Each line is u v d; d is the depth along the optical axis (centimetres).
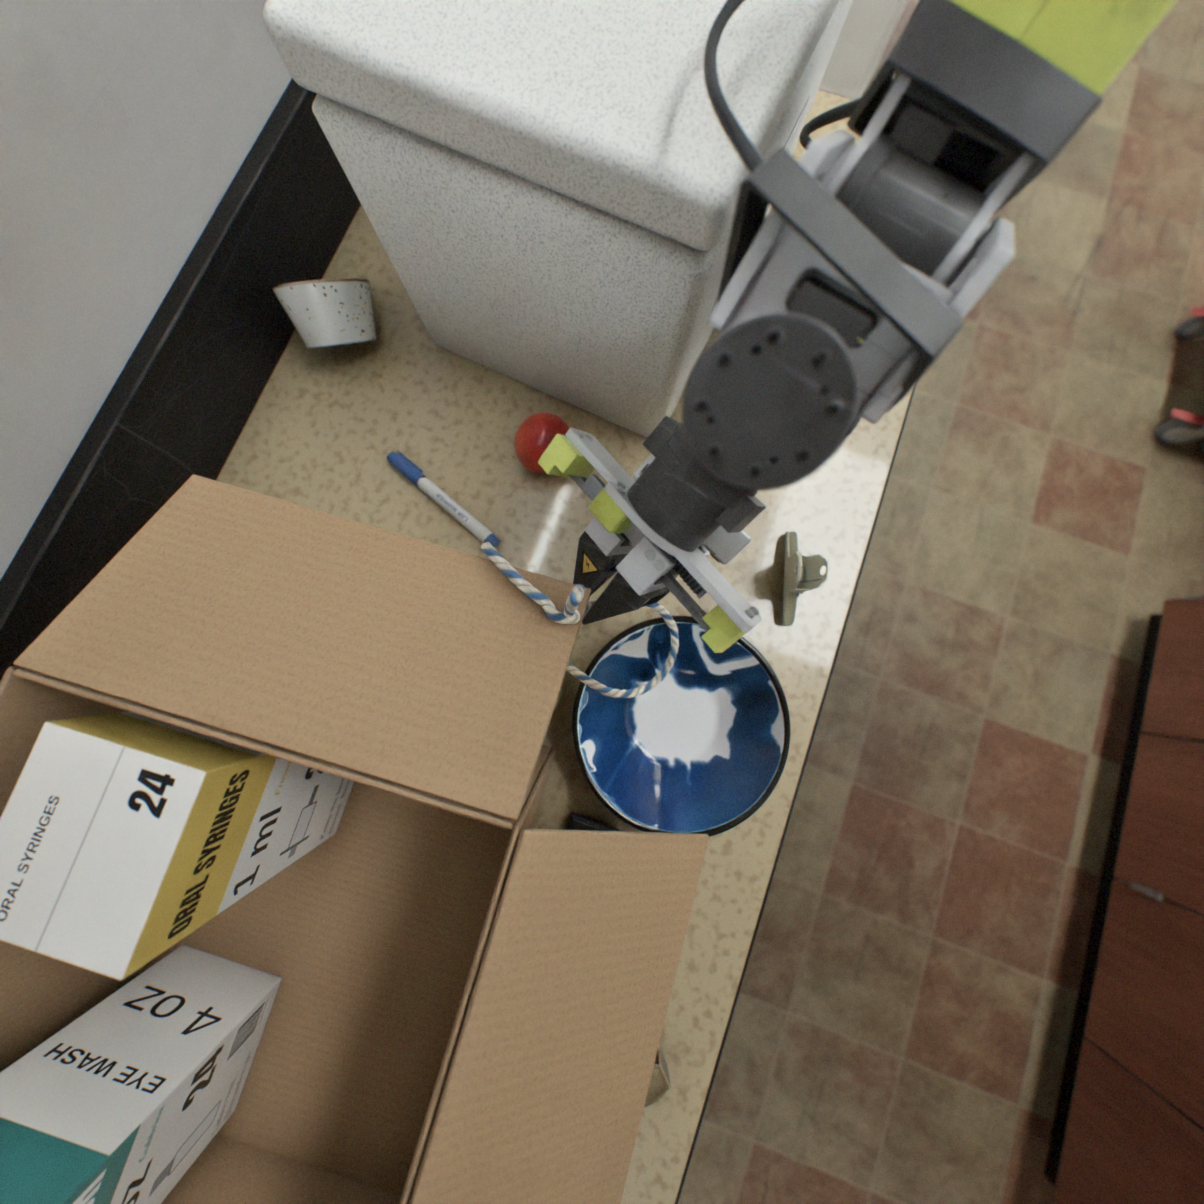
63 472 34.6
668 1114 37.1
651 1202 36.2
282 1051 37.0
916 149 17.7
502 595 28.1
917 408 143.5
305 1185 34.5
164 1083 28.2
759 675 38.7
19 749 24.8
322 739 23.3
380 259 48.8
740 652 38.9
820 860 123.6
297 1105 36.4
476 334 41.5
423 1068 36.8
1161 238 153.2
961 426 142.7
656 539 24.9
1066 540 137.3
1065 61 15.2
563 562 43.9
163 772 23.1
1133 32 14.5
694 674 42.0
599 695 39.3
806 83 29.0
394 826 39.6
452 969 37.9
